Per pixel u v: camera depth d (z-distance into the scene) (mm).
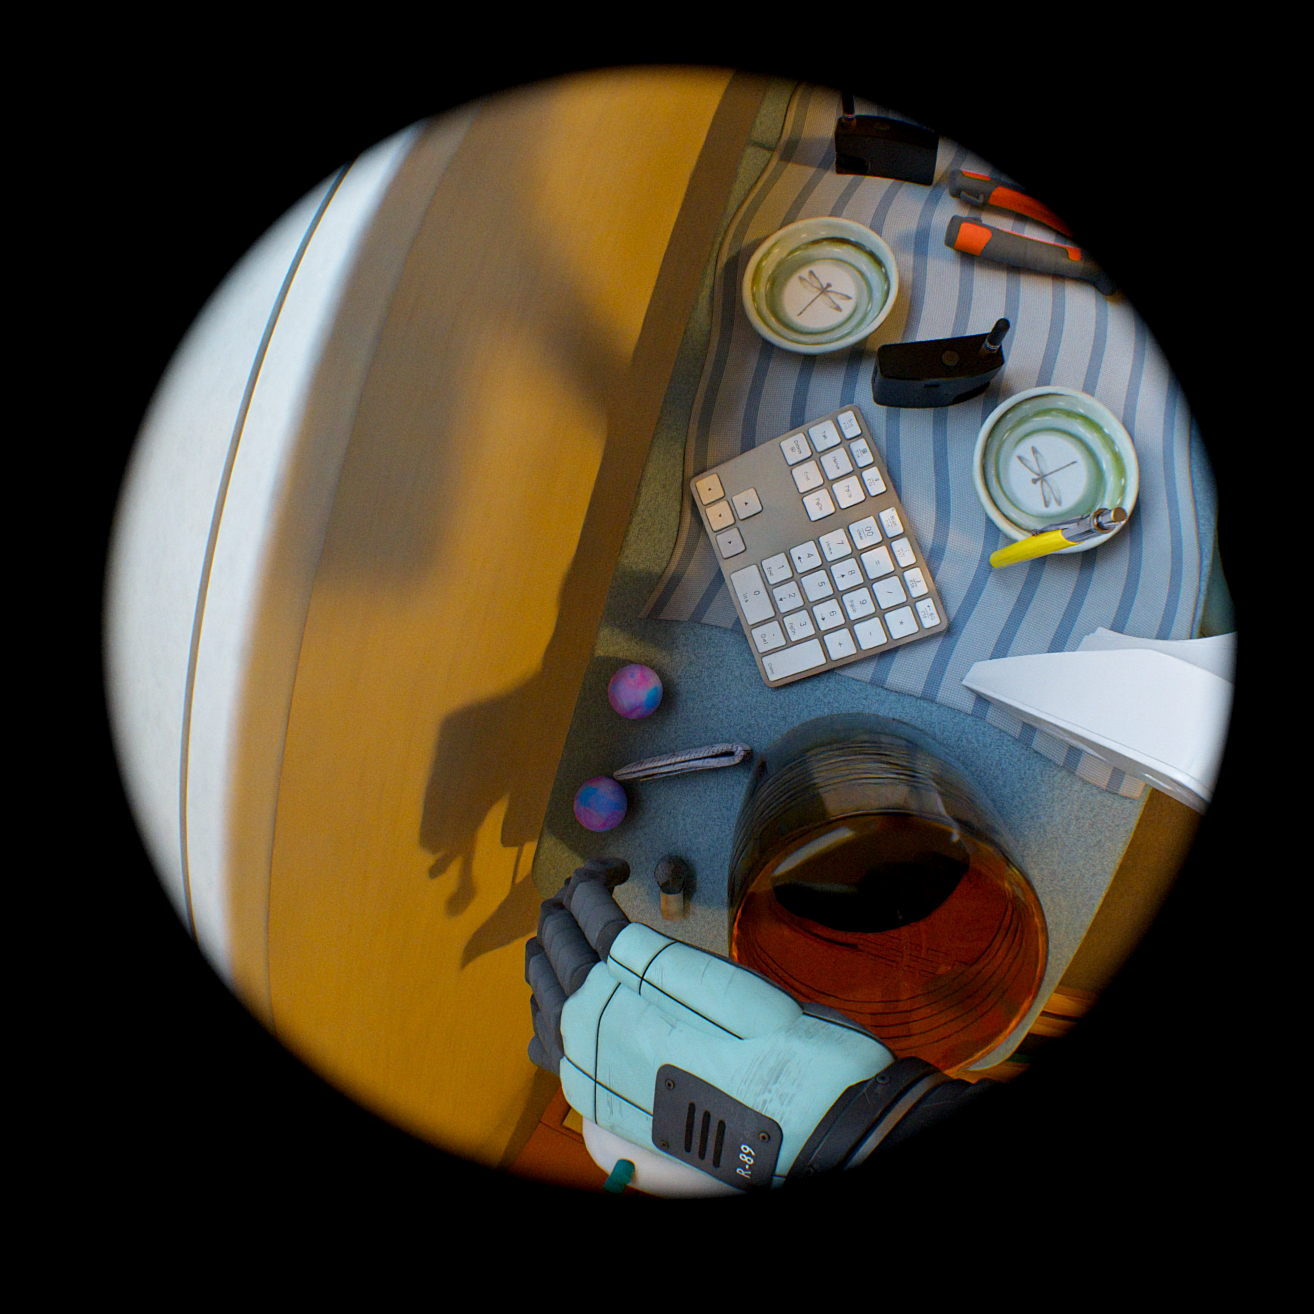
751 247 316
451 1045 453
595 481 404
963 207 277
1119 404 256
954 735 287
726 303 321
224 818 152
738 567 313
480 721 351
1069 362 264
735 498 311
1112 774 260
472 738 348
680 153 350
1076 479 259
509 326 256
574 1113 729
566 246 274
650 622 338
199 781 154
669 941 152
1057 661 186
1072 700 161
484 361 248
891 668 296
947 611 287
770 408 315
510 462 296
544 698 437
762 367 316
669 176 349
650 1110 128
